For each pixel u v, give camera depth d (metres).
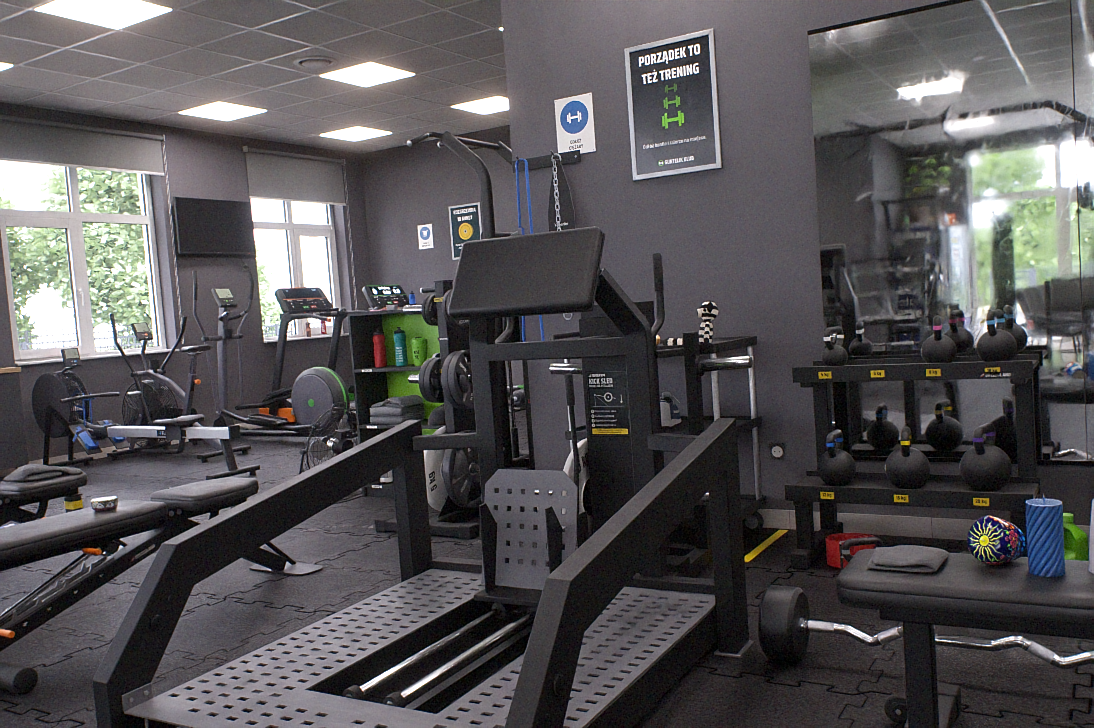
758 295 4.237
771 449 4.271
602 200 4.599
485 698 2.274
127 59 6.966
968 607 1.934
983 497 3.293
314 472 2.983
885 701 2.309
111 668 2.345
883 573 2.064
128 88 7.783
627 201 4.530
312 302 9.910
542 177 4.762
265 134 10.055
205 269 9.610
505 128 10.498
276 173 10.429
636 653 2.492
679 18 4.309
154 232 9.300
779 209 4.151
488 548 3.003
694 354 3.701
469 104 9.303
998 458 3.354
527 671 1.845
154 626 2.434
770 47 4.106
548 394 4.863
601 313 3.522
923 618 2.090
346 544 4.575
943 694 2.317
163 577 2.473
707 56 4.251
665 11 4.341
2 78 7.223
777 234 4.166
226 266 9.835
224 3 5.920
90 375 8.514
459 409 4.884
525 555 2.987
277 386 9.622
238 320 9.948
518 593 2.958
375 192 11.556
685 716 2.436
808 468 4.191
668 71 4.354
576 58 4.601
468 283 3.079
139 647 2.401
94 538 3.277
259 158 10.235
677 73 4.332
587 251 2.895
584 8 4.554
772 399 4.247
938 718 2.141
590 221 4.644
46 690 2.945
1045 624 1.872
